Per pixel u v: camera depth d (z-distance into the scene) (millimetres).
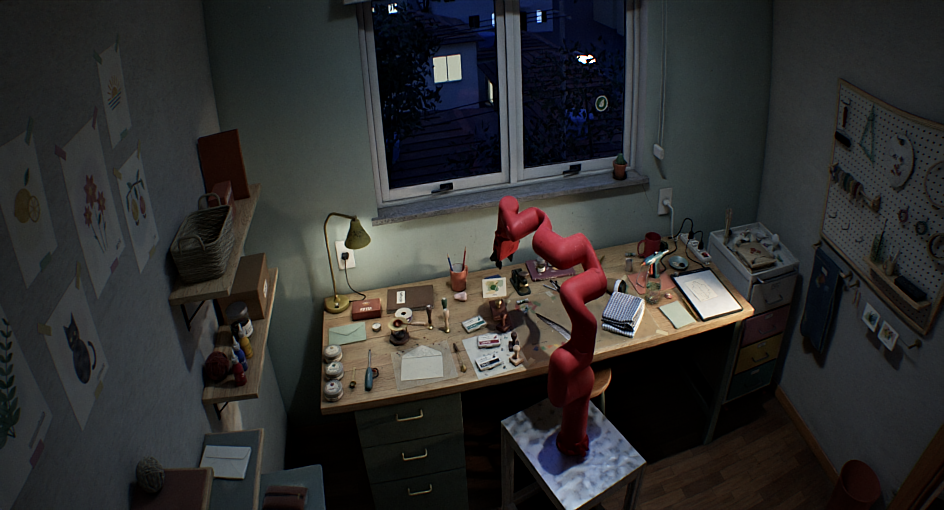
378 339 2247
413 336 2249
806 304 2283
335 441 2828
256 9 1961
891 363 1713
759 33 2363
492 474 2595
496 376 2023
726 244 2551
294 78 2108
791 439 2431
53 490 644
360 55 2212
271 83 2096
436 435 2116
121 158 1150
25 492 576
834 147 2013
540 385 2982
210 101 2004
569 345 1749
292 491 1779
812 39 2047
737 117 2541
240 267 1953
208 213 1613
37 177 729
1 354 577
